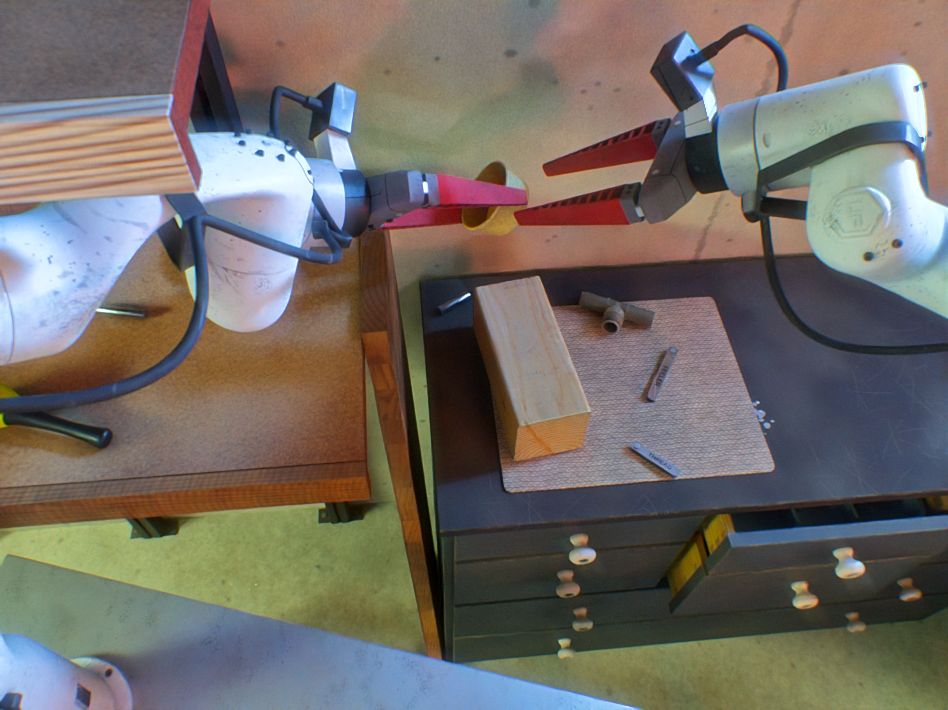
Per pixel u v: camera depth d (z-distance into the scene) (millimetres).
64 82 360
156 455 667
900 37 814
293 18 733
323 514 1679
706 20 776
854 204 501
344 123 643
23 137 349
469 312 1027
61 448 670
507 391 848
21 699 601
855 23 794
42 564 899
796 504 874
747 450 905
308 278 786
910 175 496
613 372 969
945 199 1035
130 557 1627
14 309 400
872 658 1519
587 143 896
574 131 880
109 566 1615
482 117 851
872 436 921
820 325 1020
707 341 999
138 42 379
